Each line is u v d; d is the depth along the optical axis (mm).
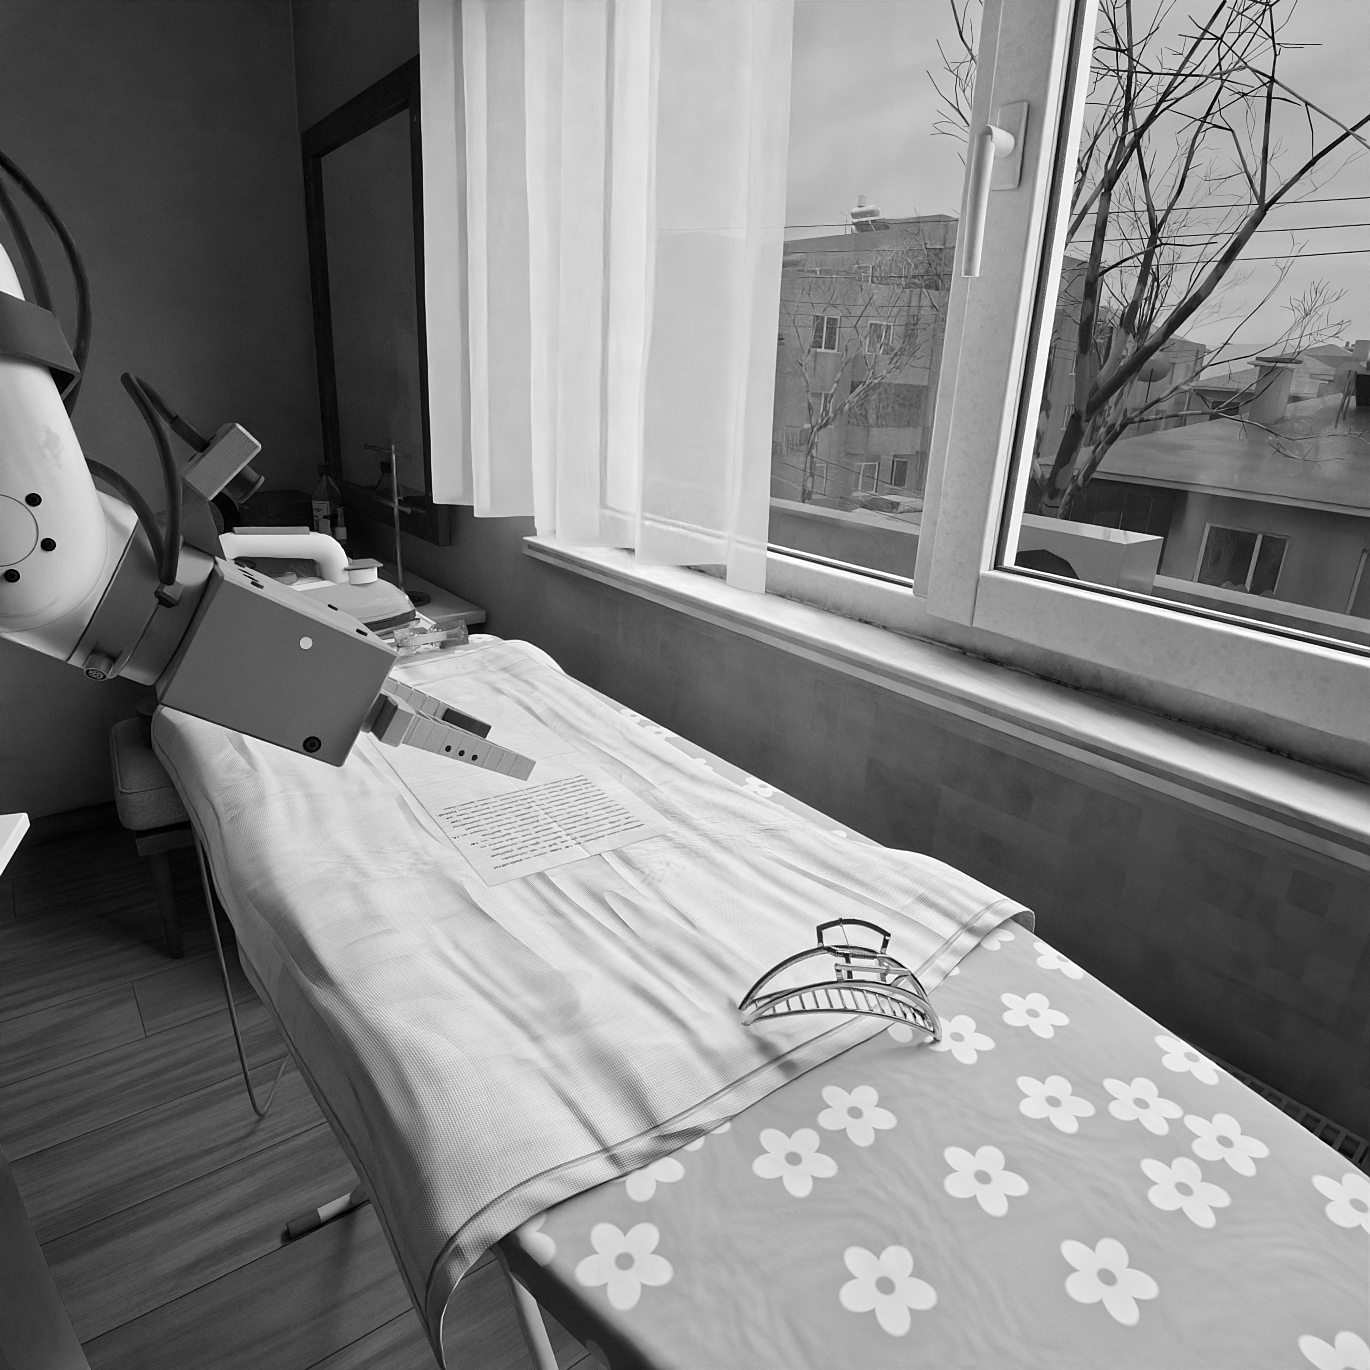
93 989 1671
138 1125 1373
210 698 376
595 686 1407
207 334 2079
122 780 1632
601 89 888
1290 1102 632
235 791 648
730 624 1066
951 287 852
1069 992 481
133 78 1823
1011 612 845
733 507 874
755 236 773
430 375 1284
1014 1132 387
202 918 1914
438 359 1272
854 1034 443
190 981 1714
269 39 1959
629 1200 347
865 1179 361
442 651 1014
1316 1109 651
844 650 926
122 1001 1645
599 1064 416
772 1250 329
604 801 675
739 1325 300
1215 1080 418
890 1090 409
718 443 948
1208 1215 345
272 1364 1040
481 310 1208
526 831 626
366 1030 424
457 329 1255
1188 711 747
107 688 2175
